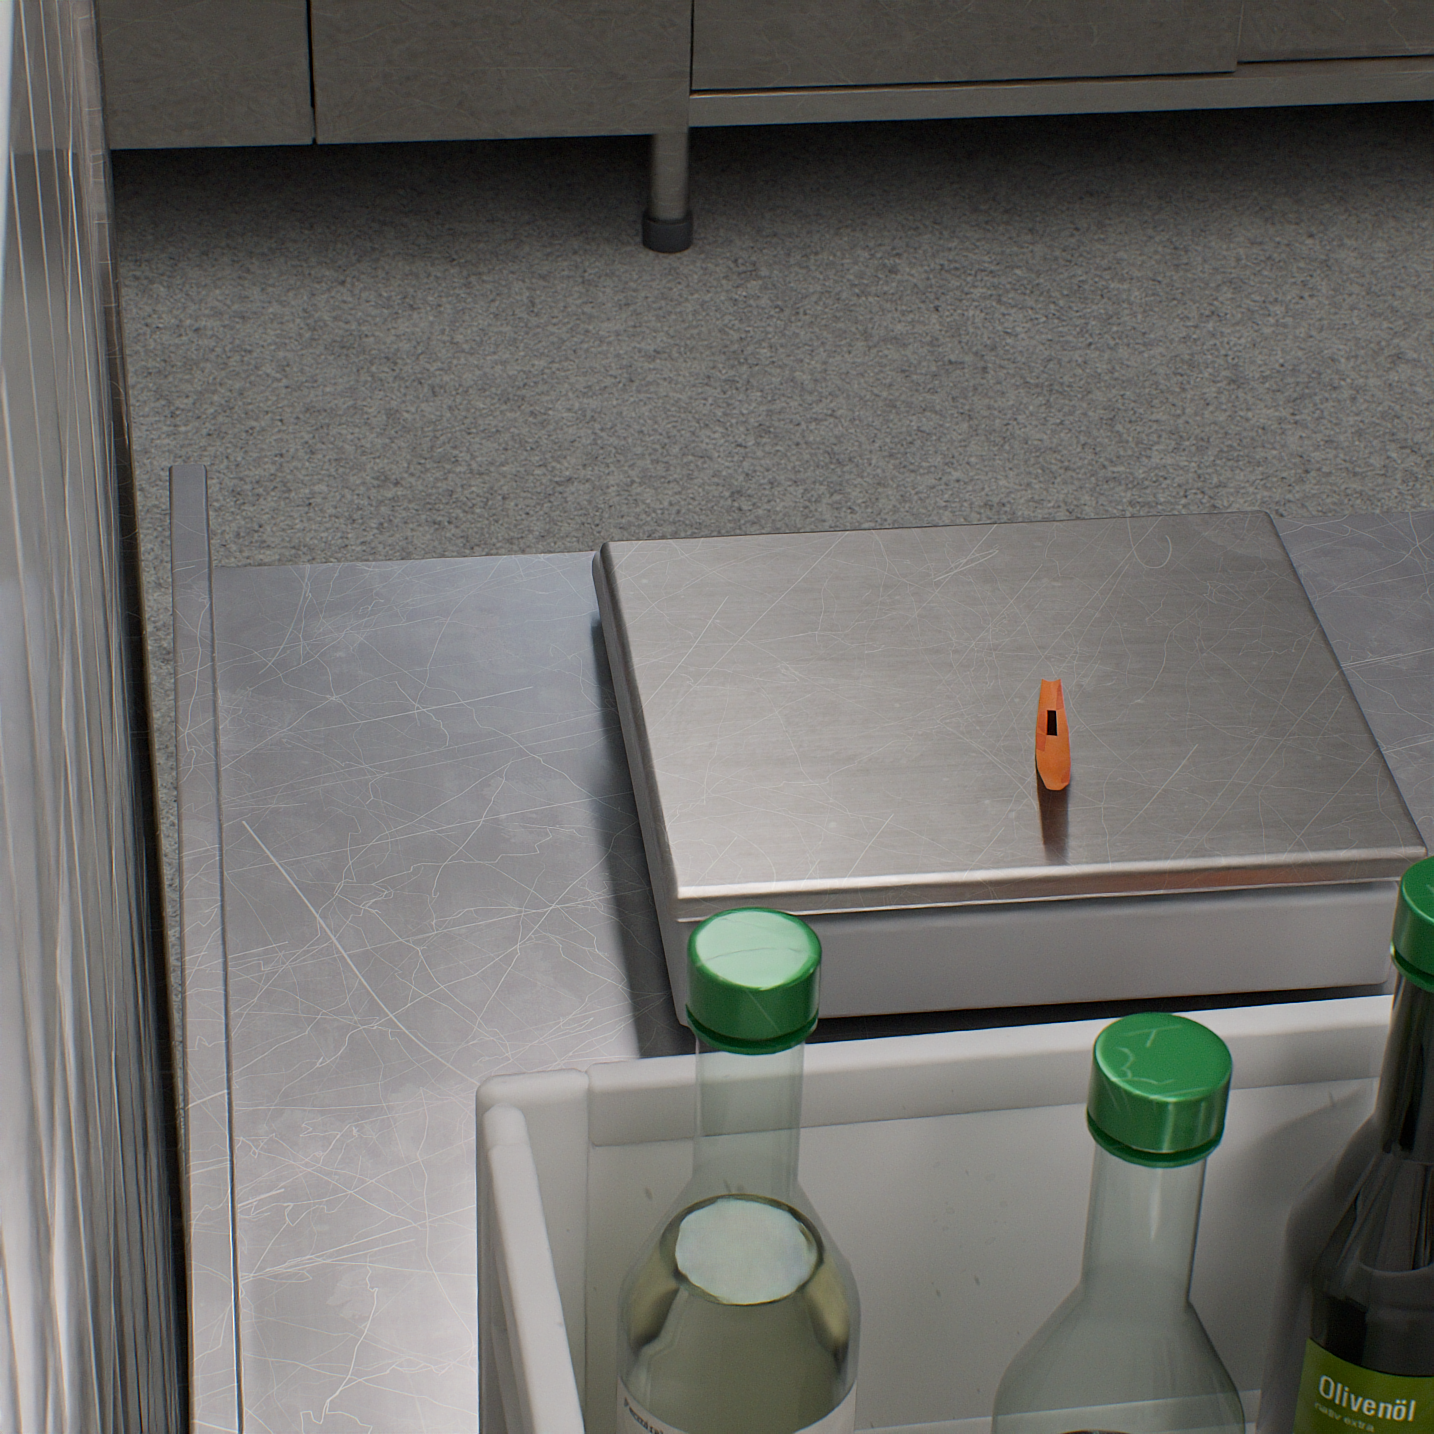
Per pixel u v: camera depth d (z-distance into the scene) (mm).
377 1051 1304
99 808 1171
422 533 3177
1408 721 1485
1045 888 1280
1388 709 1492
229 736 1454
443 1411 1166
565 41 3392
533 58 3398
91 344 1320
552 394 3372
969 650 1385
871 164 3760
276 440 3293
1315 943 1316
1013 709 1355
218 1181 1174
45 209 1038
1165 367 3444
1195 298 3552
